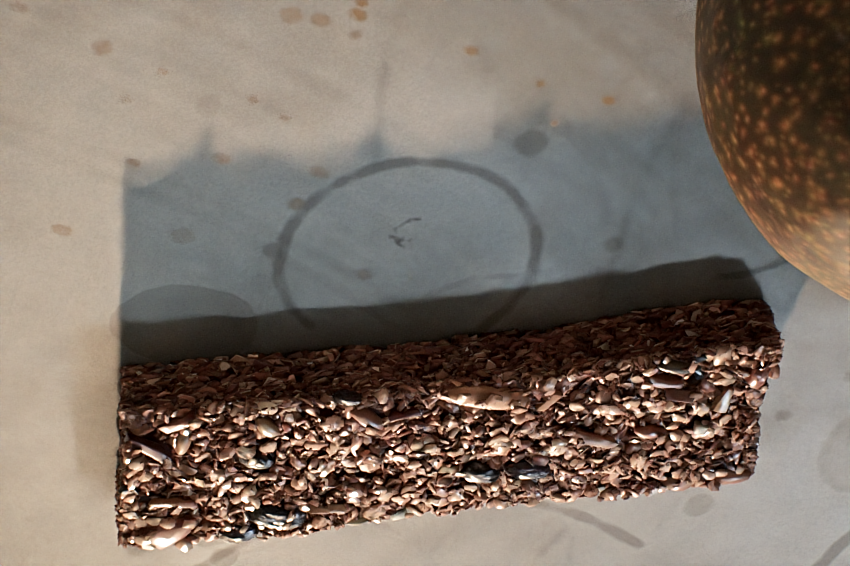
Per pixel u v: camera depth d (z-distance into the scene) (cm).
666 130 34.0
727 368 36.6
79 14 30.9
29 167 32.8
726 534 41.7
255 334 36.0
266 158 33.3
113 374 36.2
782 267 36.6
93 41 31.3
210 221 34.1
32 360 35.7
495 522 40.4
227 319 35.7
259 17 31.4
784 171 26.8
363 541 40.3
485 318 36.5
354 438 36.5
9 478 37.7
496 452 37.2
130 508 37.0
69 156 32.8
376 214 34.5
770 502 41.1
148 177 33.3
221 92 32.3
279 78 32.3
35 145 32.5
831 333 38.0
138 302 35.1
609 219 35.3
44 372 36.0
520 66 32.7
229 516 37.5
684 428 37.5
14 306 34.8
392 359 36.3
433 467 37.2
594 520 40.8
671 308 36.8
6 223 33.5
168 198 33.6
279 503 37.3
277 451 36.4
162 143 32.8
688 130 34.1
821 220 26.7
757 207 28.0
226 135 32.9
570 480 38.1
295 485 37.0
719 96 27.7
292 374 36.0
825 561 42.7
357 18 31.6
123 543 37.6
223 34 31.5
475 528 40.5
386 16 31.7
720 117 27.9
